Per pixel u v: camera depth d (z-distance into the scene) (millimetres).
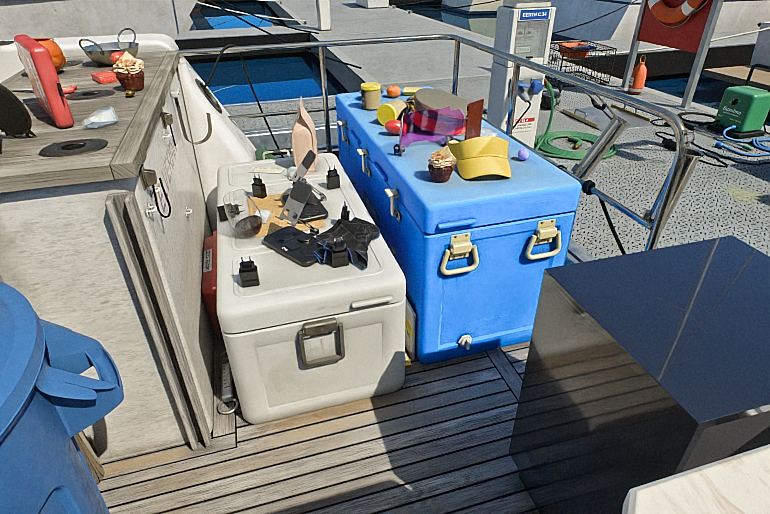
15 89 1369
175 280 1193
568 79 1524
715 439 694
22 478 603
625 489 798
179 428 1301
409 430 1360
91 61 1751
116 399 760
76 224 952
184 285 1301
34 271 977
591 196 2608
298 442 1333
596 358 819
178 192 1455
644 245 2191
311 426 1377
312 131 1808
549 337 956
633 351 742
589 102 4172
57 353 801
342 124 2071
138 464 1283
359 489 1214
